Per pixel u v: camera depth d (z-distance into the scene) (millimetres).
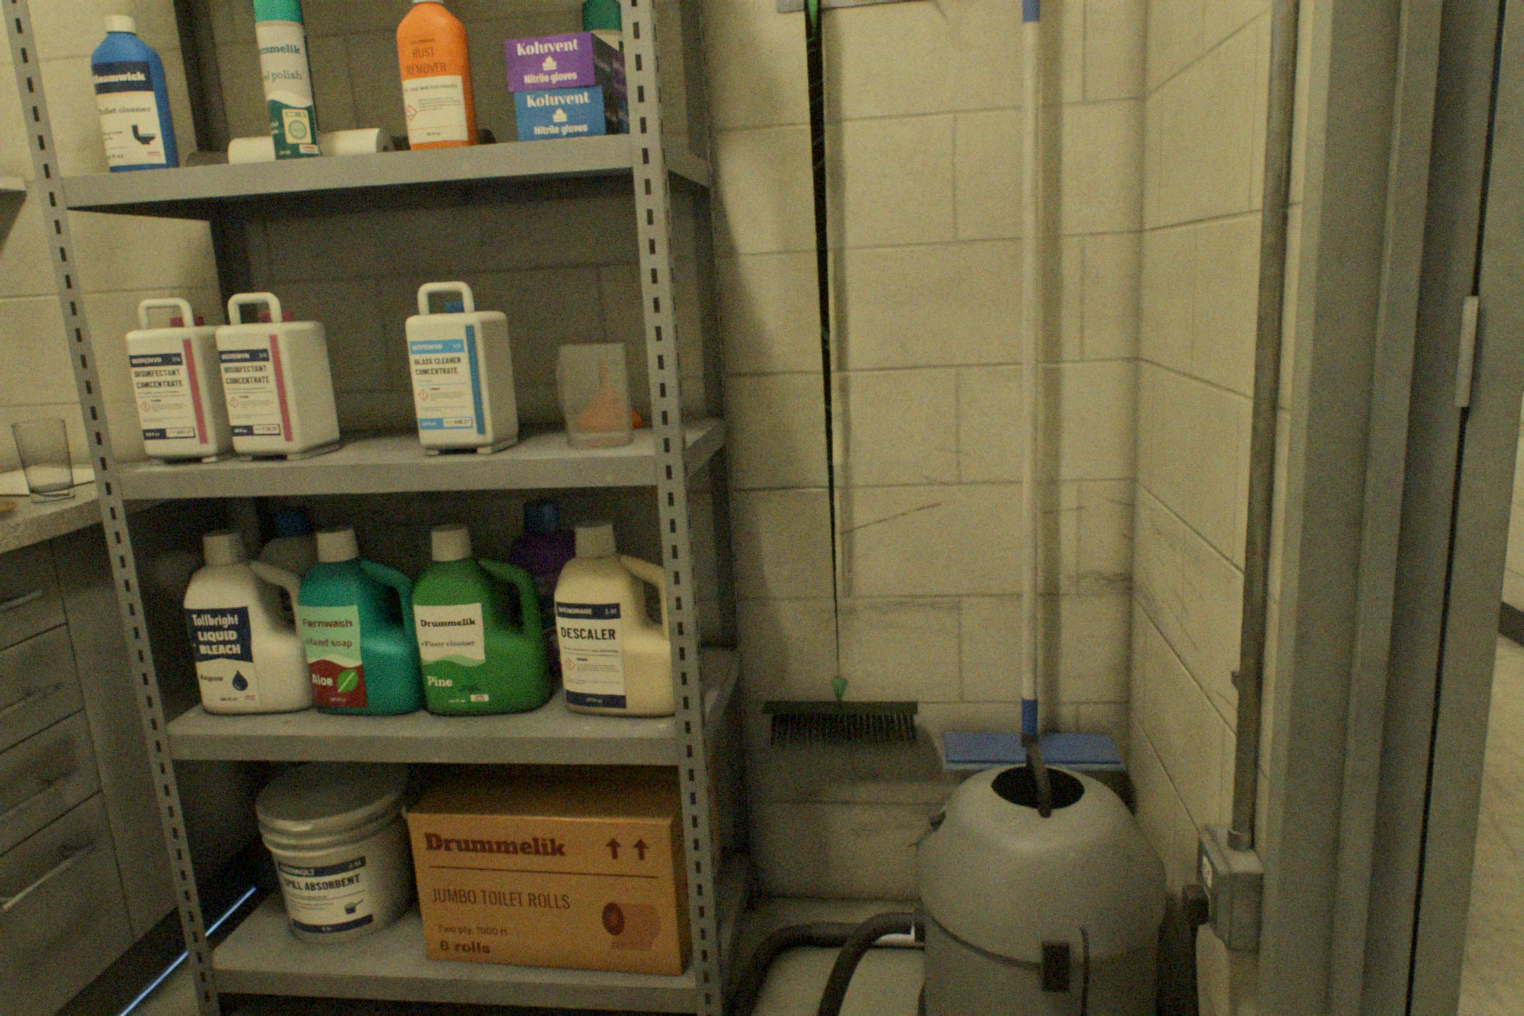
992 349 1711
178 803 1638
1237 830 1164
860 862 1951
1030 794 1624
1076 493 1746
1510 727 2522
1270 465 1090
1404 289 921
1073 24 1589
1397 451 952
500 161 1352
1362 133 911
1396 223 910
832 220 1699
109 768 1658
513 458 1453
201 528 1889
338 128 1771
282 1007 1754
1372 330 945
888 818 1923
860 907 1945
